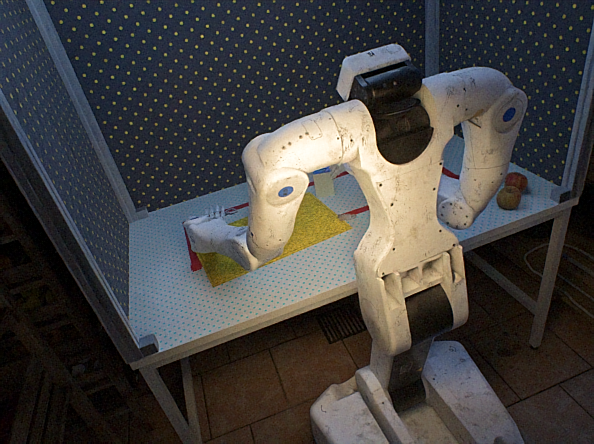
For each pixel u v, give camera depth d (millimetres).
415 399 1226
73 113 1387
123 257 1412
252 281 1267
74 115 1391
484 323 1889
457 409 1130
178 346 1108
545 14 1233
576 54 1181
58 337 1473
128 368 1818
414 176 785
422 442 1178
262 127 1721
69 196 1060
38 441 1145
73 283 1428
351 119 712
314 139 701
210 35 1494
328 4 1568
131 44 1431
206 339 1127
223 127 1670
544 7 1228
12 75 940
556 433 1453
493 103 791
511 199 1293
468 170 910
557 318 1841
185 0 1418
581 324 1793
